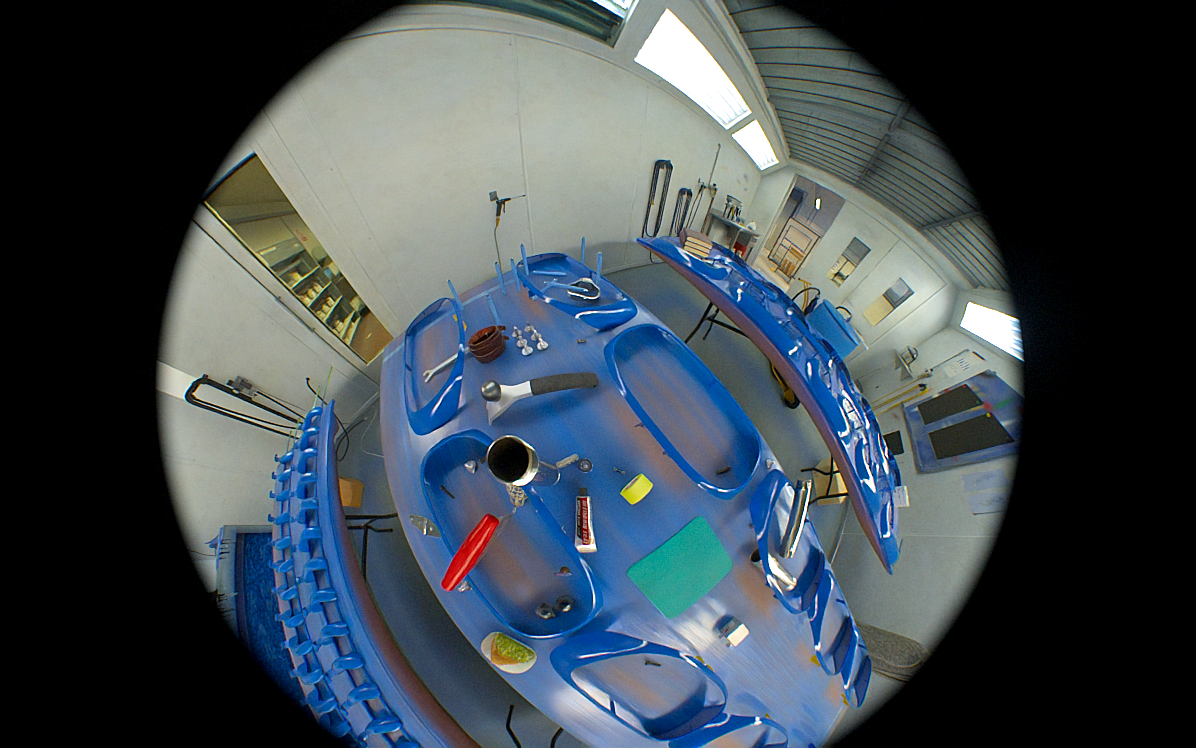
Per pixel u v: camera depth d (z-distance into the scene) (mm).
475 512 262
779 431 1114
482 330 370
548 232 1178
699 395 385
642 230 1583
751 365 1413
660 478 307
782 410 1206
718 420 359
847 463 304
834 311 615
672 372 408
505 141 410
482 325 460
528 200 857
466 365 401
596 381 366
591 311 420
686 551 237
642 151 734
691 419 359
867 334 950
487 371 394
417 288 871
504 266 1225
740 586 177
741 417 362
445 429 328
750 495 278
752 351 1500
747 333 620
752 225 1660
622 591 205
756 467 267
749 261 2567
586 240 1421
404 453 291
